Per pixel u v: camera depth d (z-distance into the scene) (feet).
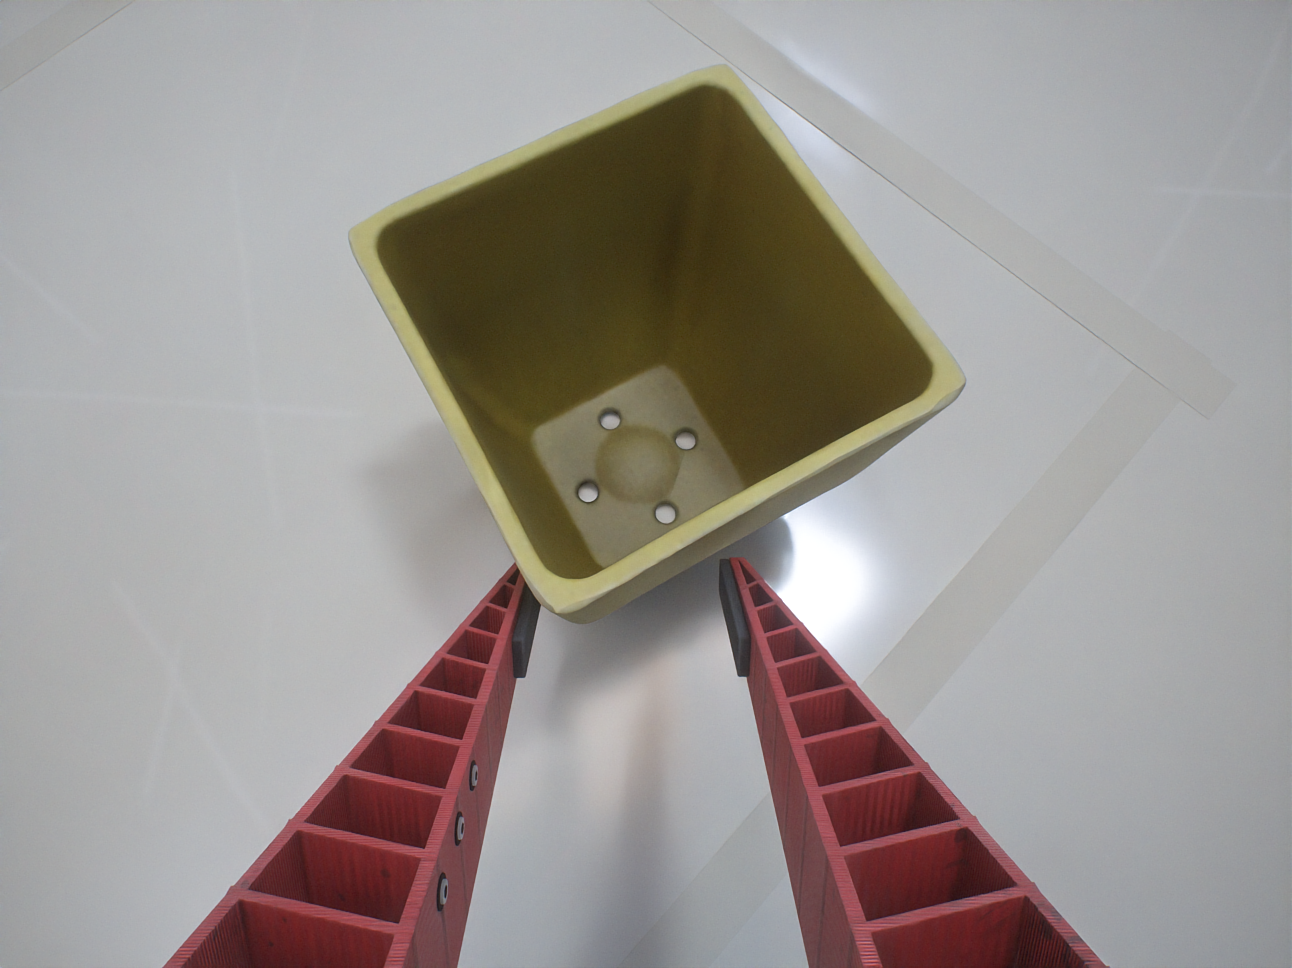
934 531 0.763
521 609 0.484
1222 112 0.913
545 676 0.723
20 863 0.676
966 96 0.921
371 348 0.825
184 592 0.747
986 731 0.706
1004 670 0.723
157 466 0.786
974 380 0.811
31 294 0.846
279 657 0.729
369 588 0.748
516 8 0.964
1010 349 0.822
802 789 0.317
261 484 0.780
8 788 0.695
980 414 0.800
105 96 0.926
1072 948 0.239
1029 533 0.761
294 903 0.258
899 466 0.783
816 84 0.926
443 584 0.749
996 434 0.793
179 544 0.762
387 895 0.288
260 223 0.872
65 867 0.675
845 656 0.727
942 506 0.771
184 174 0.892
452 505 0.773
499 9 0.964
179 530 0.766
